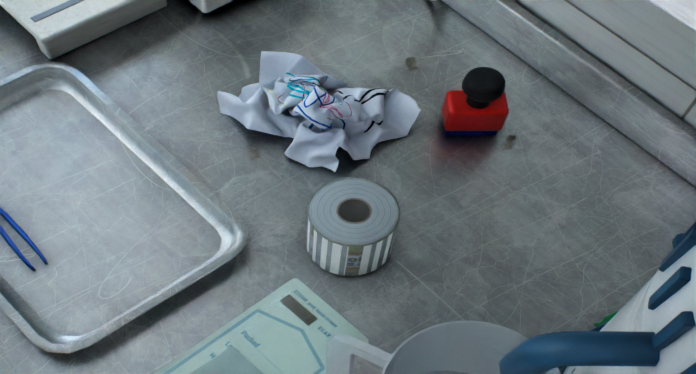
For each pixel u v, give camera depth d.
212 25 0.971
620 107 0.897
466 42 0.978
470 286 0.821
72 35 0.923
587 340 0.498
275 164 0.880
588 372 0.629
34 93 0.910
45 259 0.802
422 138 0.906
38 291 0.795
